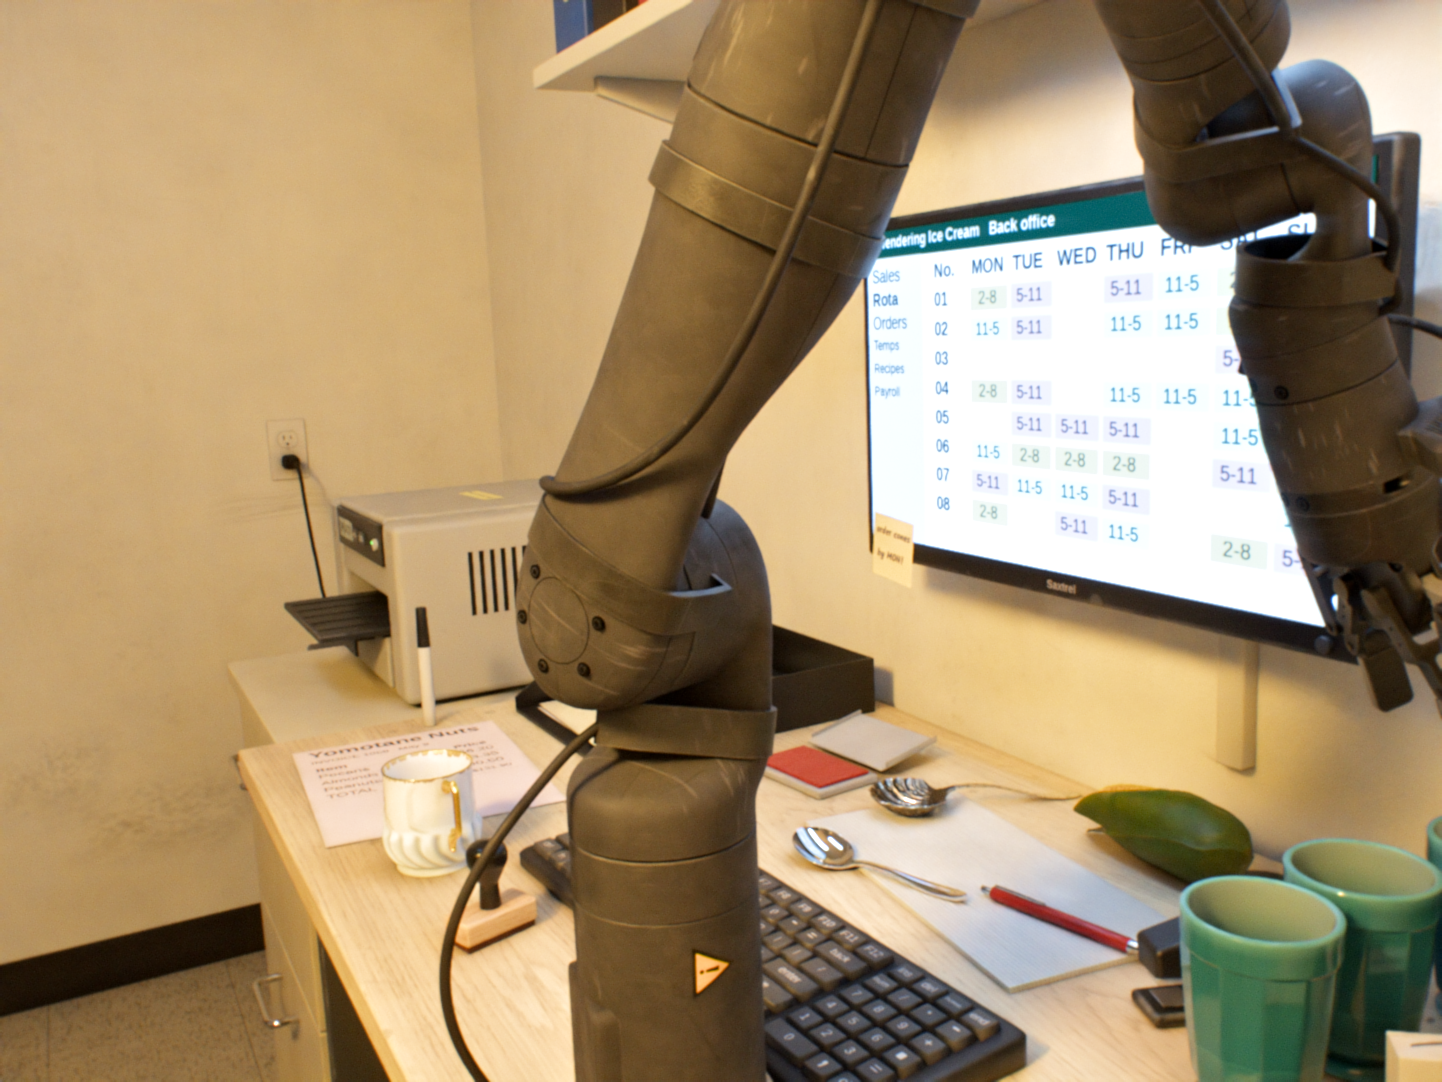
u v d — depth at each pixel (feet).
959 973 2.665
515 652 5.133
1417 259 2.706
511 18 7.290
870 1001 2.442
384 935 2.948
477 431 8.263
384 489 8.015
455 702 5.078
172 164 7.198
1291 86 1.889
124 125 7.056
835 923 2.739
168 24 7.100
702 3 3.427
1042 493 3.288
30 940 7.340
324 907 3.110
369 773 4.064
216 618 7.619
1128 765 3.629
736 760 1.886
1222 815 2.972
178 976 7.704
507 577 5.076
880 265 3.800
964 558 3.609
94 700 7.347
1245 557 2.746
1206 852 2.918
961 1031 2.306
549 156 7.015
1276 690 3.151
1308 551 2.162
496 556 5.042
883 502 3.926
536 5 6.932
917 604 4.444
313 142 7.551
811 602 5.078
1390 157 2.359
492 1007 2.608
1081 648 3.745
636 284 1.606
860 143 1.440
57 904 7.387
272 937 5.824
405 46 7.740
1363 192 1.906
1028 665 3.962
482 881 2.879
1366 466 2.023
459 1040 1.858
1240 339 2.077
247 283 7.470
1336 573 2.296
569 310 7.011
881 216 1.534
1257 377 2.080
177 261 7.273
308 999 4.954
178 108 7.177
